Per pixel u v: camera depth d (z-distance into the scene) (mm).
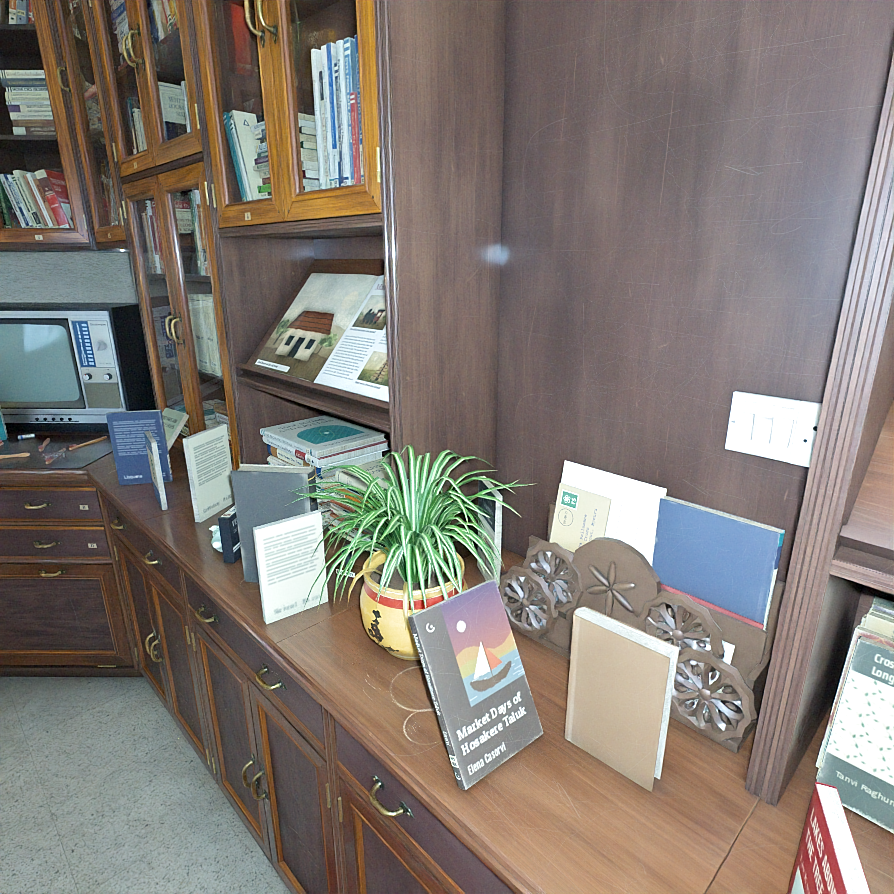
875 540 542
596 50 884
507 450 1201
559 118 953
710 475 902
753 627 747
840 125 693
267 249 1461
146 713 1928
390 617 860
